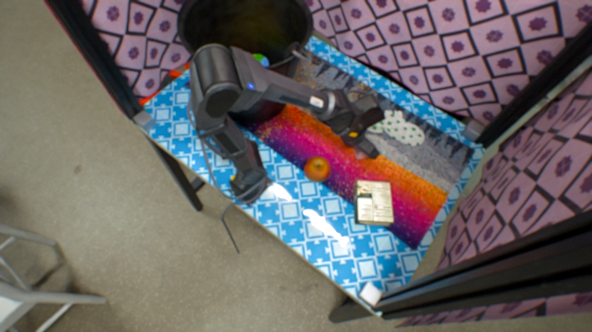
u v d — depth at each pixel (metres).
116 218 1.584
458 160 0.935
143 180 1.676
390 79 1.346
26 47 2.019
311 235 0.822
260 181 0.762
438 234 1.625
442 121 0.993
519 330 1.451
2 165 1.675
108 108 1.855
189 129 0.939
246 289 1.472
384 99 1.018
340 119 0.674
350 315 1.027
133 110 0.894
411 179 0.902
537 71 0.782
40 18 2.130
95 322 1.387
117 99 0.859
